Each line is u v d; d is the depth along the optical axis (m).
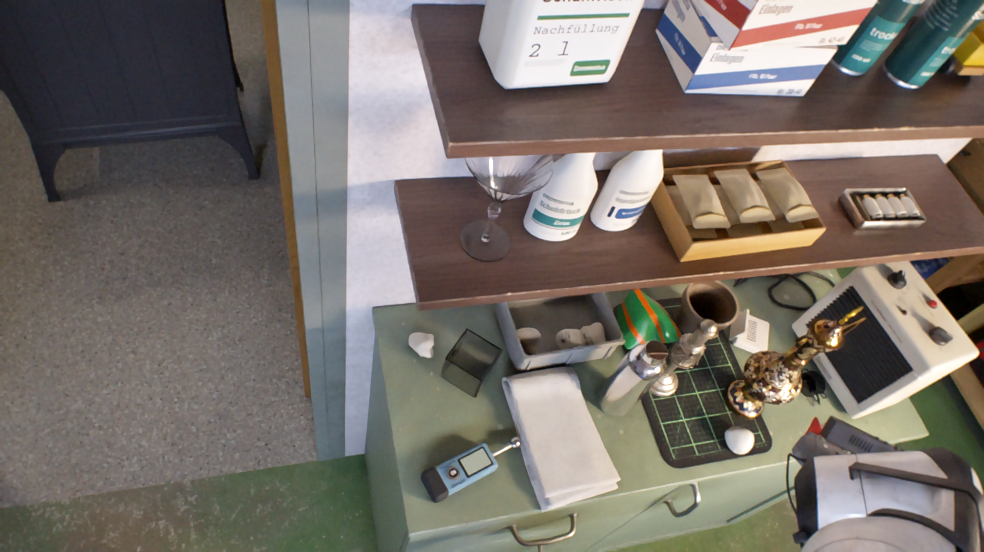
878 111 0.806
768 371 1.159
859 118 0.792
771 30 0.686
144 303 2.182
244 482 1.940
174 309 2.190
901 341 1.204
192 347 2.131
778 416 1.340
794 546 2.128
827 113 0.786
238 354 2.146
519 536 1.272
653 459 1.243
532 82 0.692
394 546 1.438
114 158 2.467
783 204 1.042
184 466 1.934
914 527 0.560
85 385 2.007
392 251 1.169
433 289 0.917
